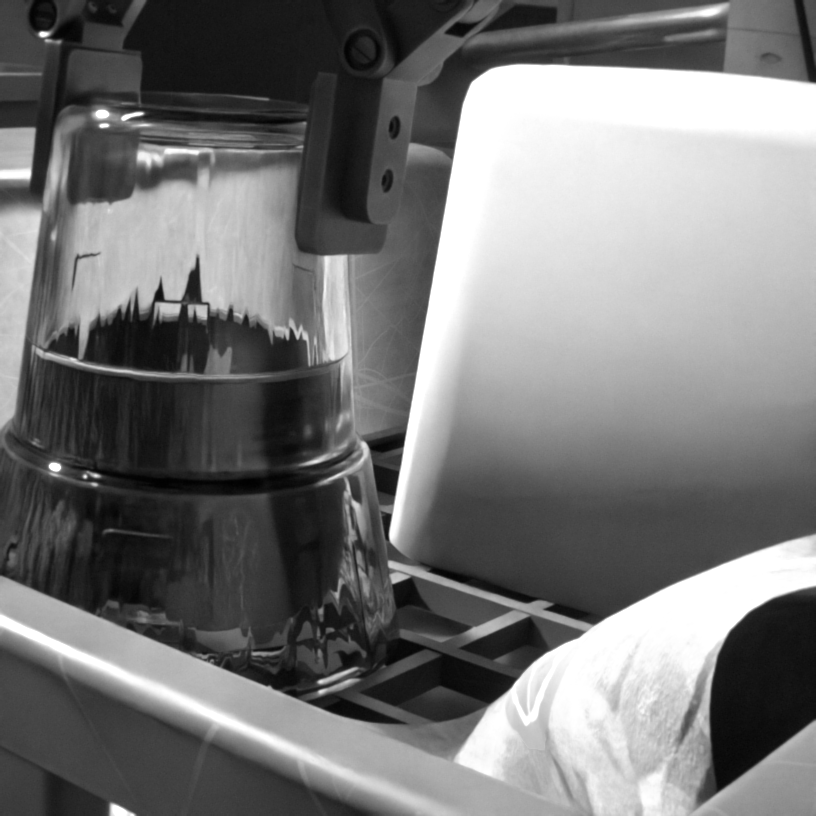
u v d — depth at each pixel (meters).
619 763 0.223
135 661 0.169
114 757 0.167
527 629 0.438
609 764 0.226
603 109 0.424
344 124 0.361
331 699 0.375
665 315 0.419
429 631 0.455
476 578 0.459
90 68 0.399
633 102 0.420
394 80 0.363
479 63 1.174
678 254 0.415
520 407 0.446
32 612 0.180
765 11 0.755
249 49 3.342
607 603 0.436
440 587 0.455
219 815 0.158
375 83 0.359
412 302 0.617
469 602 0.449
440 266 0.463
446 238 0.461
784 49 0.750
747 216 0.404
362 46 0.355
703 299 0.413
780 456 0.405
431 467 0.464
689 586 0.227
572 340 0.435
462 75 4.766
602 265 0.428
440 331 0.461
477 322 0.451
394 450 0.587
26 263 0.469
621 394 0.428
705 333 0.413
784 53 0.751
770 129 0.399
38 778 0.177
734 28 0.777
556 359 0.438
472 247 0.450
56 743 0.173
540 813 0.143
